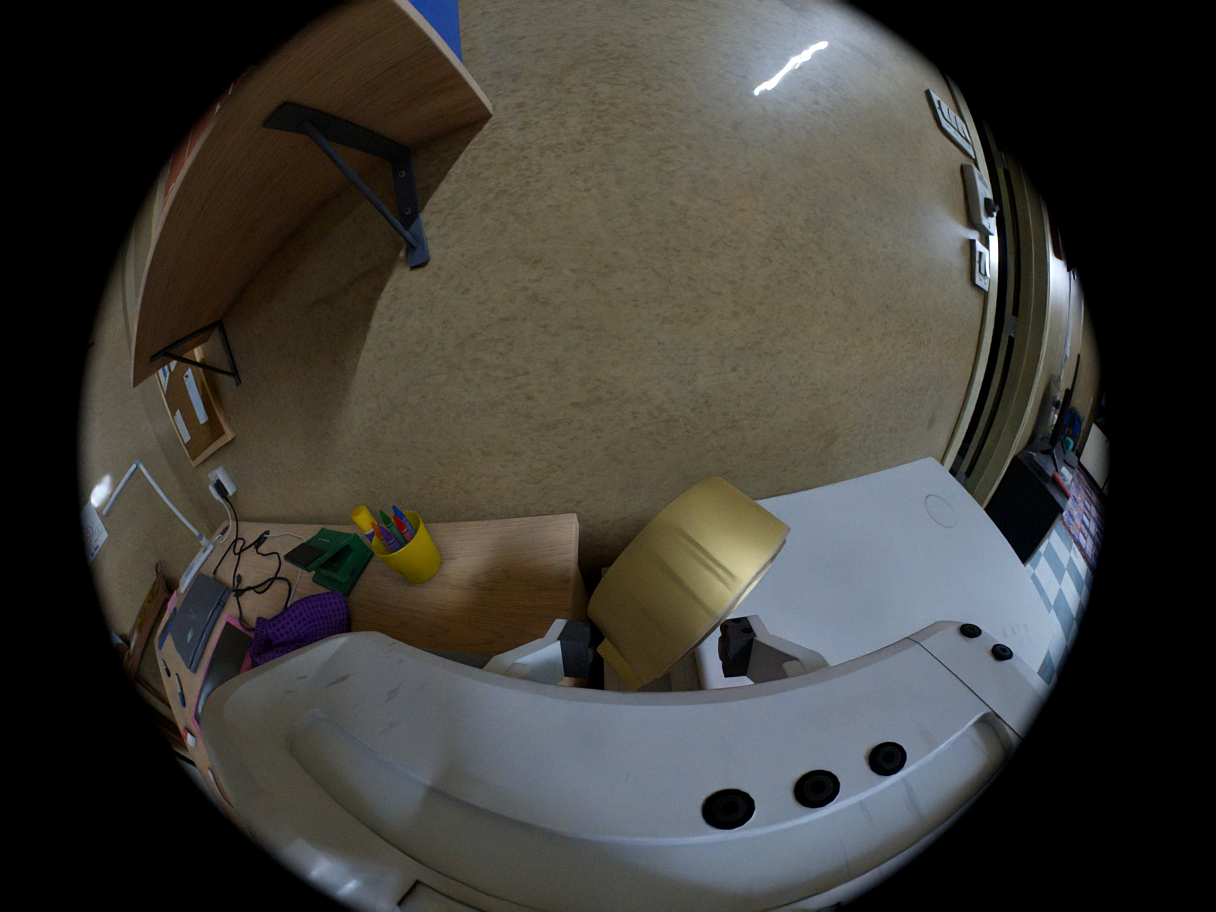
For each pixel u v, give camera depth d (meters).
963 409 0.276
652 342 0.272
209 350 0.206
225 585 0.256
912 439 0.328
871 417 0.309
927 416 0.300
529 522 0.366
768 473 0.363
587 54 0.096
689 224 0.206
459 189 0.181
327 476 0.369
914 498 0.192
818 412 0.309
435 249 0.213
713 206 0.193
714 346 0.271
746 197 0.183
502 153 0.164
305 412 0.302
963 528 0.133
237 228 0.073
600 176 0.183
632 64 0.103
